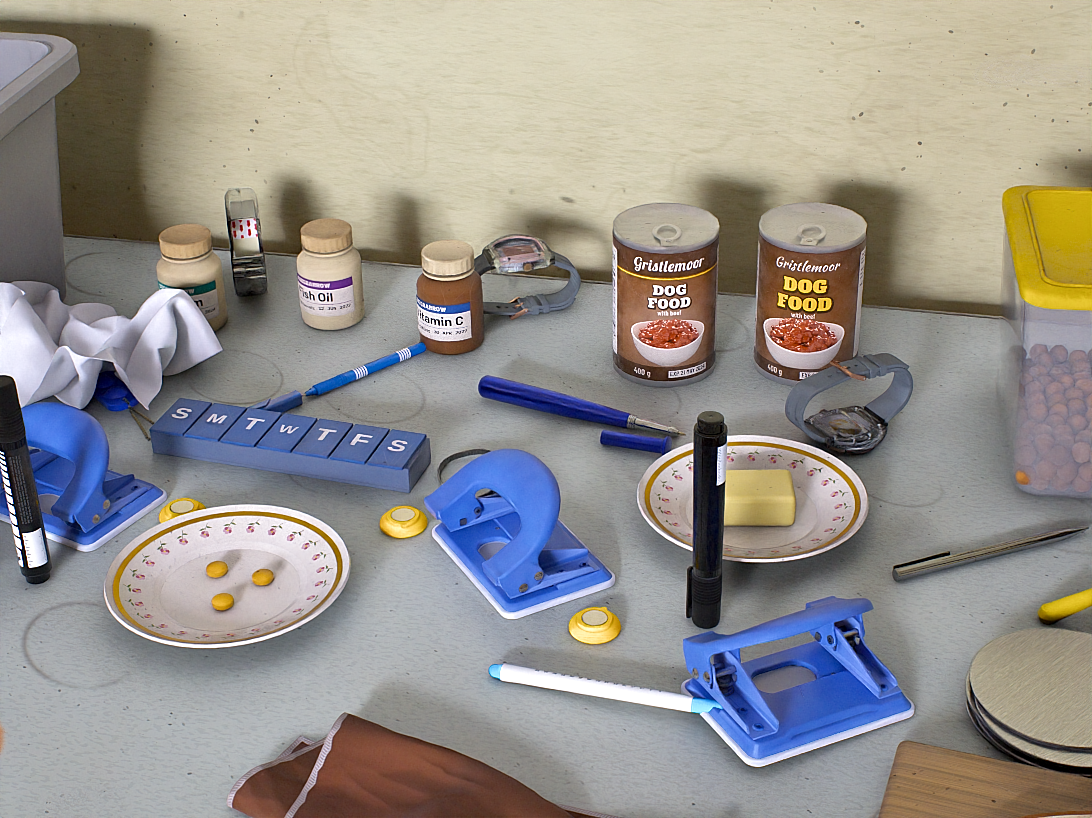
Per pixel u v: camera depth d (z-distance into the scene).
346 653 1.028
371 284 1.438
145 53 1.484
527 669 0.997
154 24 1.469
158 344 1.273
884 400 1.228
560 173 1.451
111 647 1.037
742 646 0.937
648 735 0.963
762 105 1.384
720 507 1.001
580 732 0.966
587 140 1.432
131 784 0.937
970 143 1.361
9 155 1.285
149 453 1.221
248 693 0.999
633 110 1.410
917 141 1.370
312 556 1.094
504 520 1.125
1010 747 0.938
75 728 0.976
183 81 1.489
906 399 1.218
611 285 1.429
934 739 0.956
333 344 1.352
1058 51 1.312
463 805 0.893
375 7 1.417
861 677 0.978
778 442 1.188
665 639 1.035
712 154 1.413
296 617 1.036
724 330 1.360
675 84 1.392
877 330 1.356
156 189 1.546
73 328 1.318
